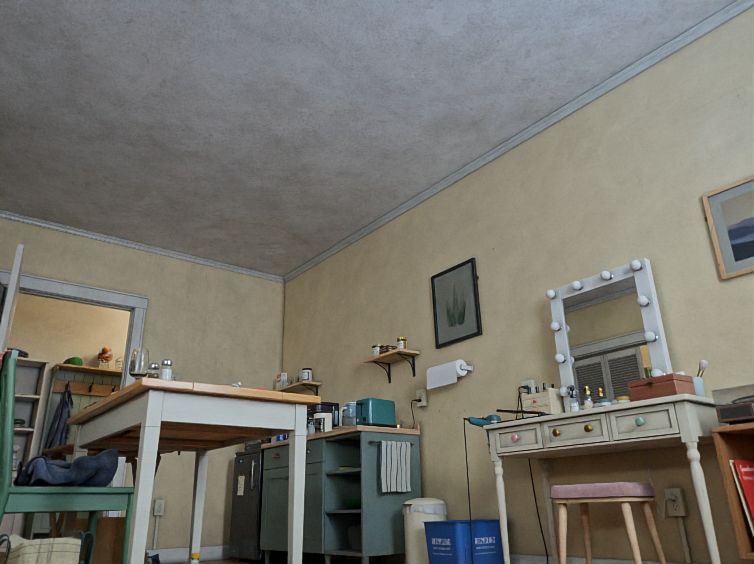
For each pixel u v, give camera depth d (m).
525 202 3.744
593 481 3.000
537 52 3.169
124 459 4.677
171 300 5.329
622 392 2.889
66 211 4.689
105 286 5.003
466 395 3.808
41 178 4.225
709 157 2.867
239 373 5.530
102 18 2.883
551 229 3.537
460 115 3.662
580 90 3.469
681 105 3.038
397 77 3.325
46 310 6.243
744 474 2.176
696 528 2.579
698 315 2.756
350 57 3.170
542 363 3.392
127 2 2.796
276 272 5.988
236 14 2.878
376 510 3.648
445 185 4.384
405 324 4.444
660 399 2.335
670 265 2.911
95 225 4.926
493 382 3.651
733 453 2.231
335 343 5.153
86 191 4.408
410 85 3.391
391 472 3.734
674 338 2.823
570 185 3.492
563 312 3.254
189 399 1.831
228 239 5.239
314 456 4.089
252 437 2.301
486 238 3.953
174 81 3.312
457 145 3.964
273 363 5.787
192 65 3.198
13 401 1.878
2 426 1.891
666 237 2.957
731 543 2.463
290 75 3.289
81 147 3.882
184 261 5.522
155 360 5.080
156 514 4.688
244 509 4.710
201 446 2.465
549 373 3.340
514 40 3.084
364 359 4.767
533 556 3.174
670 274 2.902
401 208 4.744
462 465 3.713
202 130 3.741
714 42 2.967
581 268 3.315
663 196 3.014
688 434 2.247
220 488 5.100
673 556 2.630
